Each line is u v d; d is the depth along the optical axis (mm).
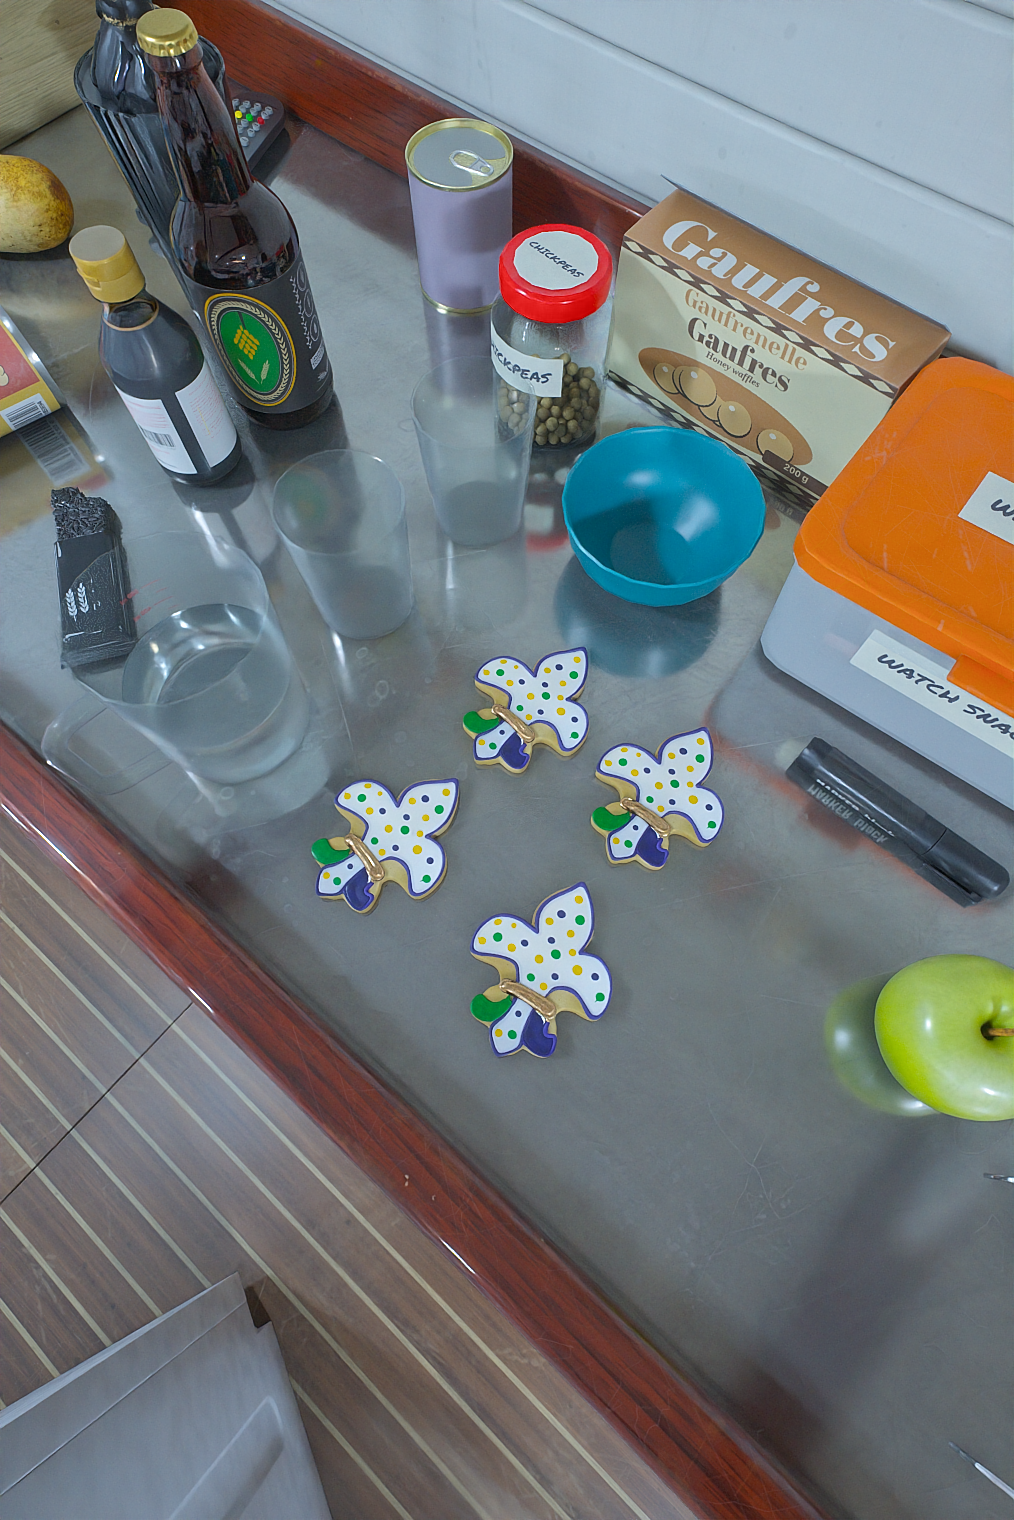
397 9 589
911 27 407
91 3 688
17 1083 1239
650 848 443
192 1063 1248
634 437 505
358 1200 1173
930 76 416
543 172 587
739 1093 401
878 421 469
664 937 431
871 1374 357
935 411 431
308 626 510
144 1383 776
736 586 521
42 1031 1268
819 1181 386
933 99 421
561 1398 1082
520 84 566
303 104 698
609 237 589
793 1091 401
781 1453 346
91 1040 1262
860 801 447
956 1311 366
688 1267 372
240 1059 1250
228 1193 1178
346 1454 1061
